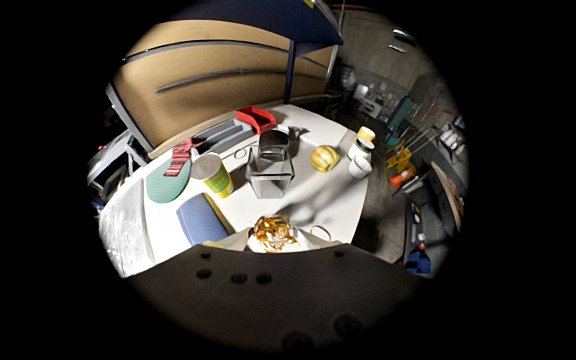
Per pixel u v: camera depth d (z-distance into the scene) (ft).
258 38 1.260
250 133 1.345
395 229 2.975
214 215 0.680
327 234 0.679
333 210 0.814
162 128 1.148
